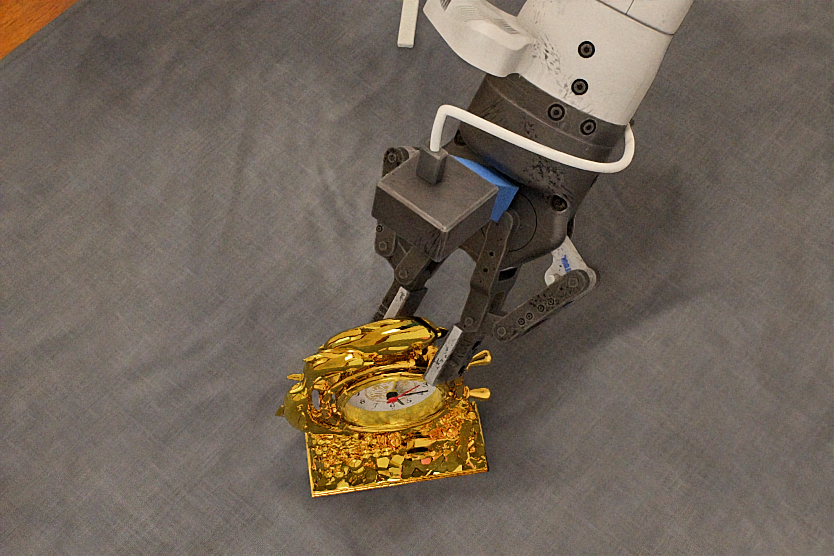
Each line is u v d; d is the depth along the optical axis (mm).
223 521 810
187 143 967
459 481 821
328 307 890
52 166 959
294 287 899
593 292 892
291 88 993
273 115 979
